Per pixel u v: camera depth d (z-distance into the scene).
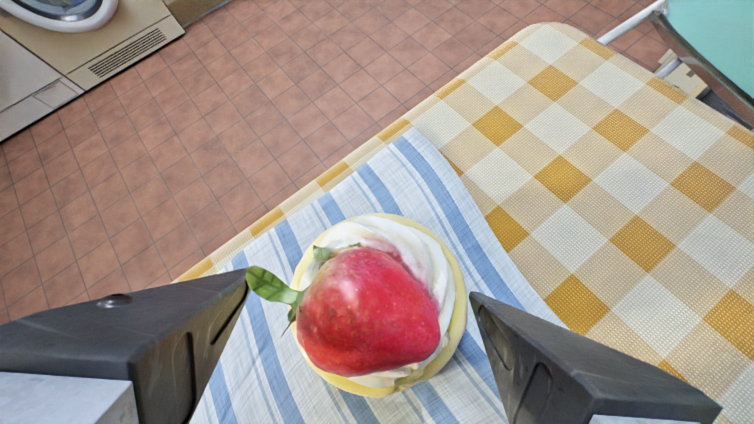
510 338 0.082
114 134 1.397
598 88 0.182
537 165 0.168
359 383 0.098
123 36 1.434
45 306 1.123
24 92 1.361
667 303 0.137
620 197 0.156
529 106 0.182
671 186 0.156
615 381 0.058
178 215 1.204
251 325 0.151
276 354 0.145
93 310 0.059
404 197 0.167
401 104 1.286
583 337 0.079
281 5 1.604
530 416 0.071
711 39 0.187
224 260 0.167
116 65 1.501
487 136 0.178
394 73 1.352
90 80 1.480
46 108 1.453
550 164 0.167
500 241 0.155
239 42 1.534
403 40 1.419
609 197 0.157
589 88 0.182
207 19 1.626
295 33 1.514
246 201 1.194
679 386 0.059
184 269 1.118
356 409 0.134
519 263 0.150
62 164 1.364
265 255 0.163
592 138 0.170
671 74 0.414
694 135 0.164
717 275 0.139
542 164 0.168
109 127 1.416
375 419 0.132
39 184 1.337
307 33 1.505
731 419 0.120
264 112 1.350
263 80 1.421
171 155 1.317
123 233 1.201
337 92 1.347
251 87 1.413
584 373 0.059
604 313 0.138
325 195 0.173
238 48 1.518
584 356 0.067
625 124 0.171
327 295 0.085
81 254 1.186
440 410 0.130
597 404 0.054
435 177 0.169
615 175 0.161
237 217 1.173
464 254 0.152
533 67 0.192
